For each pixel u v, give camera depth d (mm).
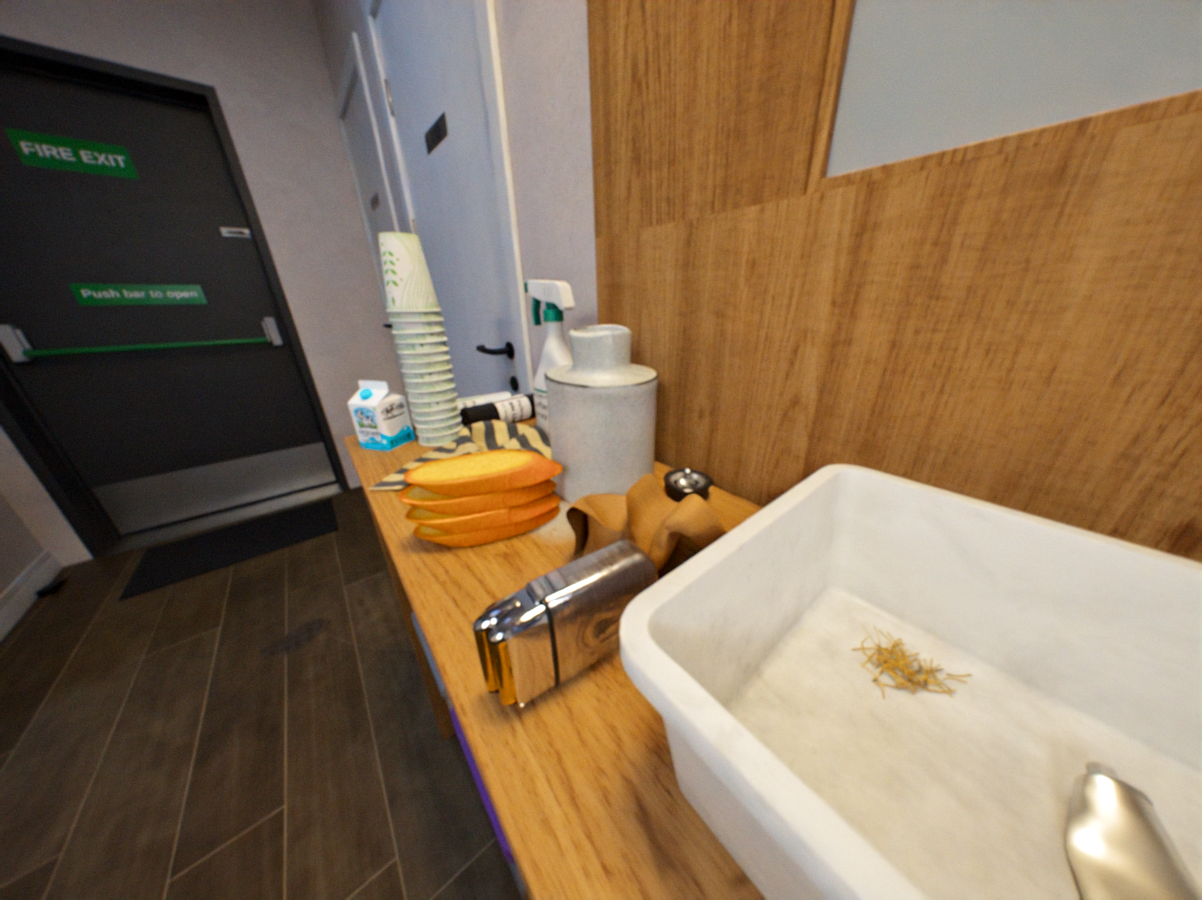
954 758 201
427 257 1437
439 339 603
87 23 1425
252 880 793
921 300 301
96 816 897
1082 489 262
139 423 1883
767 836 133
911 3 278
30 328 1616
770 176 364
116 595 1569
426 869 802
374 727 1068
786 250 370
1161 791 188
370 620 1423
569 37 602
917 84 286
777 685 239
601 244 572
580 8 570
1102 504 257
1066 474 266
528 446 604
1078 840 167
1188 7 203
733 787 113
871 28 297
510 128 792
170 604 1517
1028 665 234
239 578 1651
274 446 2247
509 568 352
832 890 93
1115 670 208
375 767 977
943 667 249
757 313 409
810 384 385
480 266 1089
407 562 362
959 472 311
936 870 163
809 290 363
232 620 1435
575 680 248
